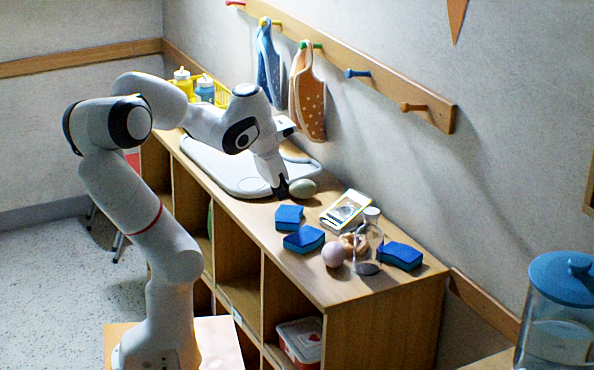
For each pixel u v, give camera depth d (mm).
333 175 2705
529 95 1839
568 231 1811
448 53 2065
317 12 2586
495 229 2041
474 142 2048
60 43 3635
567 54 1707
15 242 3796
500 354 1967
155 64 3893
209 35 3367
